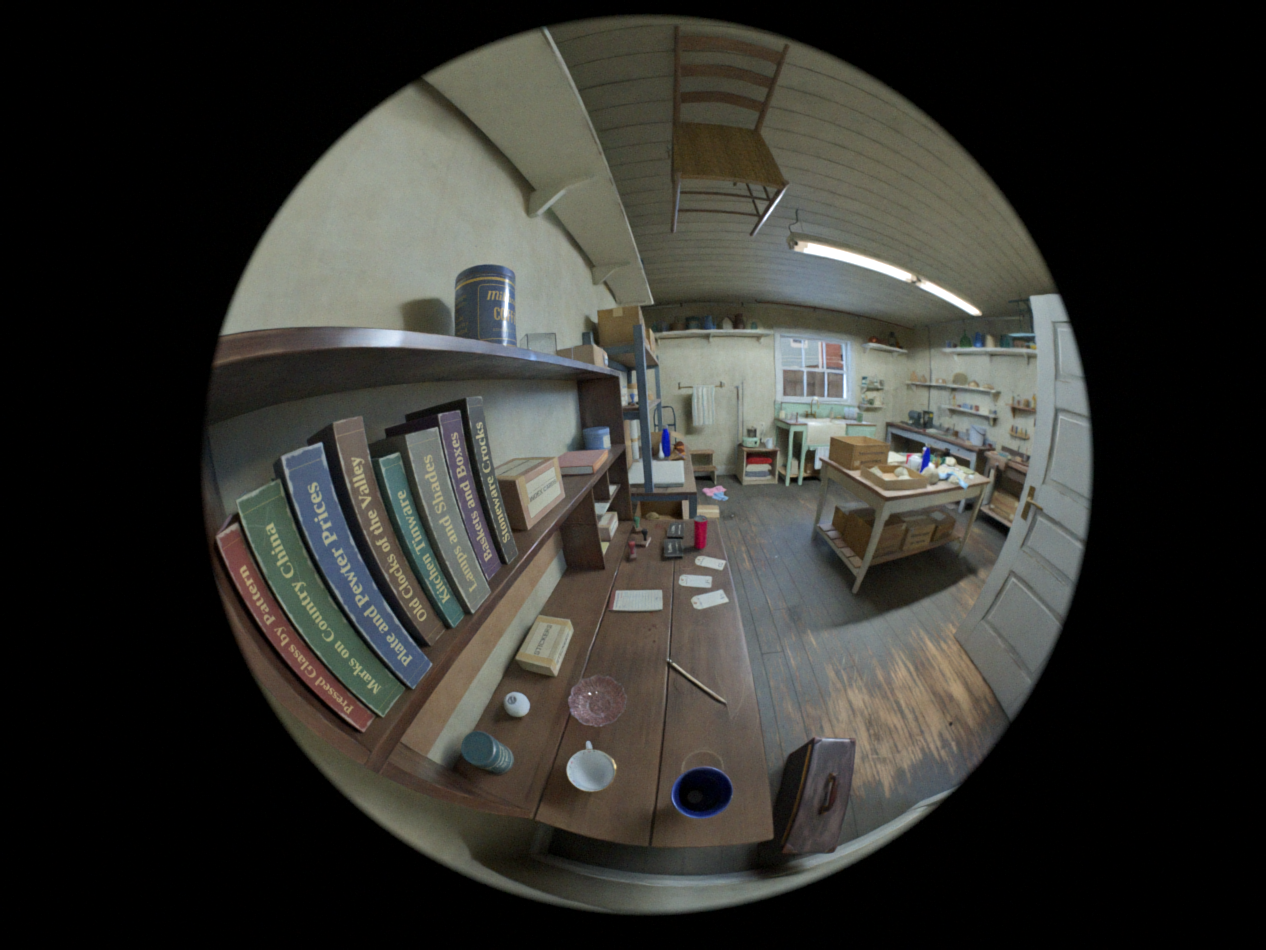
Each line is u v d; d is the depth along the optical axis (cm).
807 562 177.0
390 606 16.5
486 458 30.5
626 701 41.3
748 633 125.8
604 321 117.0
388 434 24.9
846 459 155.0
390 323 24.1
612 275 135.0
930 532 121.7
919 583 113.4
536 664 45.6
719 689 42.2
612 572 87.5
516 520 43.3
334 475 12.0
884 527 128.0
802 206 94.1
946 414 220.4
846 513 169.9
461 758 20.4
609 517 114.8
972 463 148.3
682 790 19.1
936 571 114.4
